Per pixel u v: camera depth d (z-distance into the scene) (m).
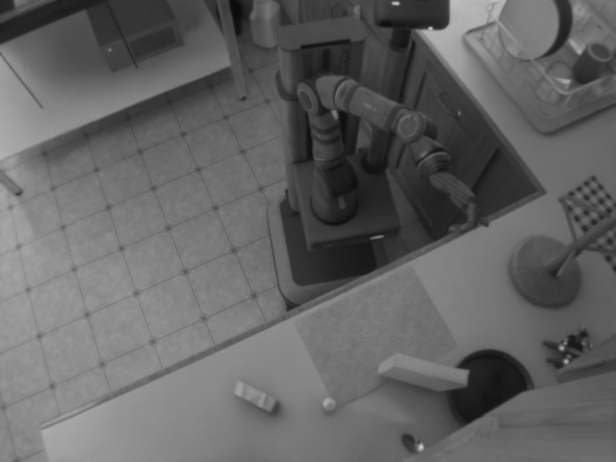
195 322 1.923
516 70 1.269
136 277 2.004
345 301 1.014
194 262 2.029
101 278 2.003
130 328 1.915
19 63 2.217
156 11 2.098
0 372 1.839
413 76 1.510
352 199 1.345
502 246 1.063
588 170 1.143
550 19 1.133
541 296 0.994
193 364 0.966
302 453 0.895
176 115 2.344
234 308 1.946
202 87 2.414
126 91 2.121
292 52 1.065
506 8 1.228
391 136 1.932
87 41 2.261
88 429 0.913
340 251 1.777
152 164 2.230
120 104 2.091
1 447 1.719
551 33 1.140
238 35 2.560
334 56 1.101
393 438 0.904
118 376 1.836
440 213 1.755
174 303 1.956
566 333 0.979
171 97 2.392
